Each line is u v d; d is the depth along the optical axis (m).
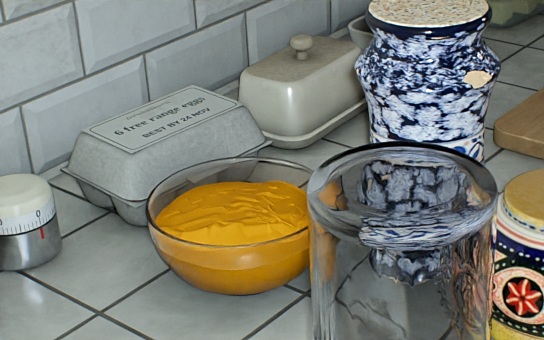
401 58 0.689
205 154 0.856
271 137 0.963
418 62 0.684
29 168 0.930
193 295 0.761
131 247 0.826
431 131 0.703
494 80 0.701
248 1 1.098
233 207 0.773
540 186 0.680
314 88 0.976
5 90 0.884
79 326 0.734
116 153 0.825
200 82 1.073
